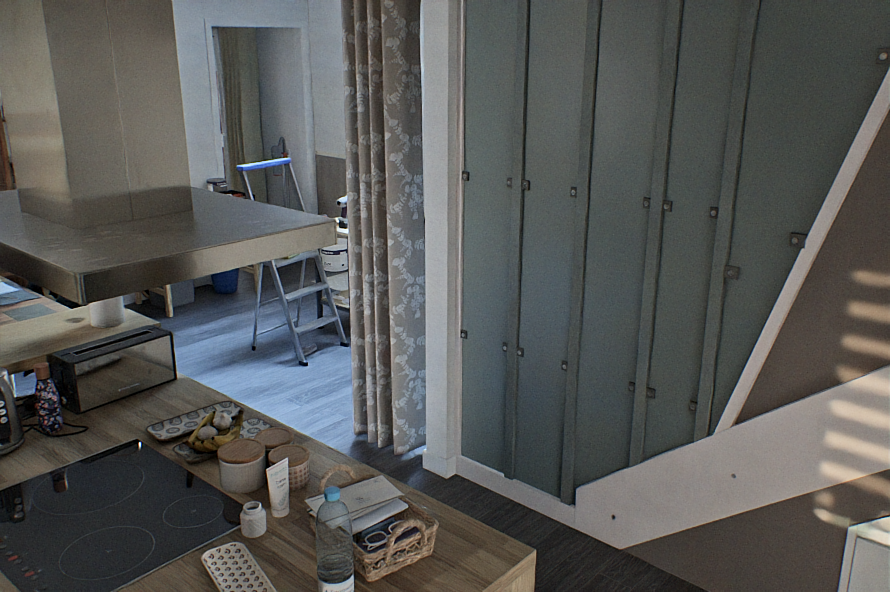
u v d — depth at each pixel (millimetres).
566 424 3520
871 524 2744
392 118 3686
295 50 7419
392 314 3961
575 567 3366
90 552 1978
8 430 2372
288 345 5729
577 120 3156
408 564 1935
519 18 3209
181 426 2594
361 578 1886
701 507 3164
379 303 4025
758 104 2687
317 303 5994
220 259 1659
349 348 5676
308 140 7610
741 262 2847
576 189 3216
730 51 2709
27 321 3017
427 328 3888
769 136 2687
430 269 3783
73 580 1879
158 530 2062
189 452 2435
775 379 2881
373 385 4217
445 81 3463
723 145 2795
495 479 3891
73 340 2833
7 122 1866
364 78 3750
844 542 2824
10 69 1788
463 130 3548
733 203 2815
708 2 2722
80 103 1710
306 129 7580
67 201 1755
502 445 3830
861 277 2615
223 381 5139
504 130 3402
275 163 5447
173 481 2284
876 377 2623
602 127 3090
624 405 3314
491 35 3337
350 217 4006
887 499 2694
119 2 1728
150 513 2134
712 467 3092
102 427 2603
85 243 1647
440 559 1954
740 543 3092
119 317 2970
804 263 2689
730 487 3061
